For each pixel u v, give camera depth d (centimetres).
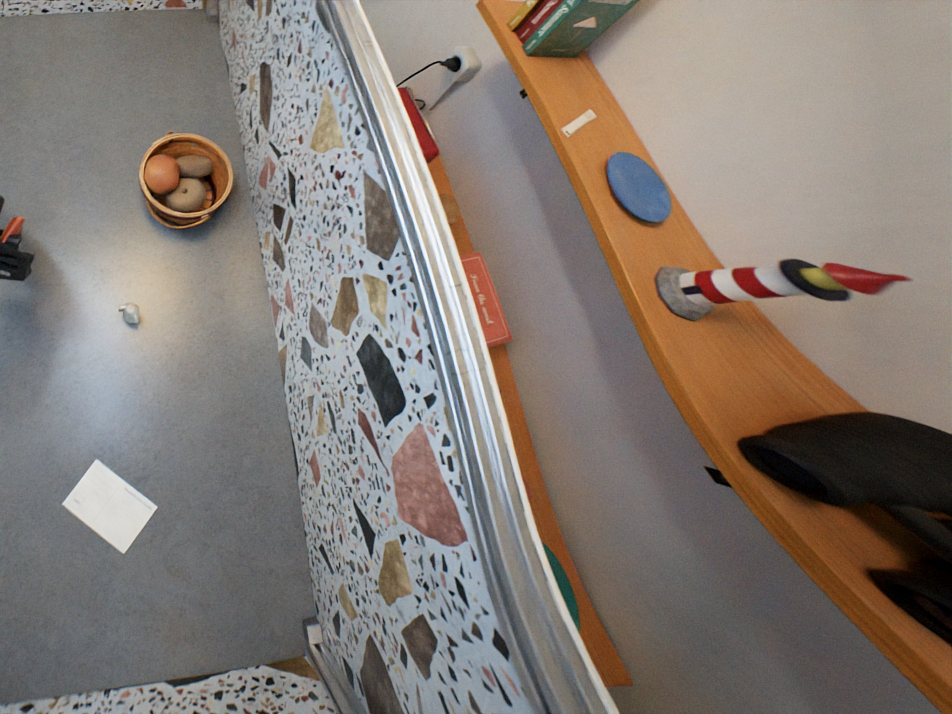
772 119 44.1
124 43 127.8
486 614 29.5
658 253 48.8
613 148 57.0
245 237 101.3
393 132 43.2
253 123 101.2
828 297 35.6
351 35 48.6
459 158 104.7
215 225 102.4
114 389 84.4
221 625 64.6
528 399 80.9
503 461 28.3
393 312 46.3
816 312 42.5
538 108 61.2
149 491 75.6
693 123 51.1
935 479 34.5
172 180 92.3
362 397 53.2
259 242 100.9
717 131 48.5
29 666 60.2
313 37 64.6
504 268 90.1
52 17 131.7
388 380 47.1
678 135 53.0
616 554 61.5
